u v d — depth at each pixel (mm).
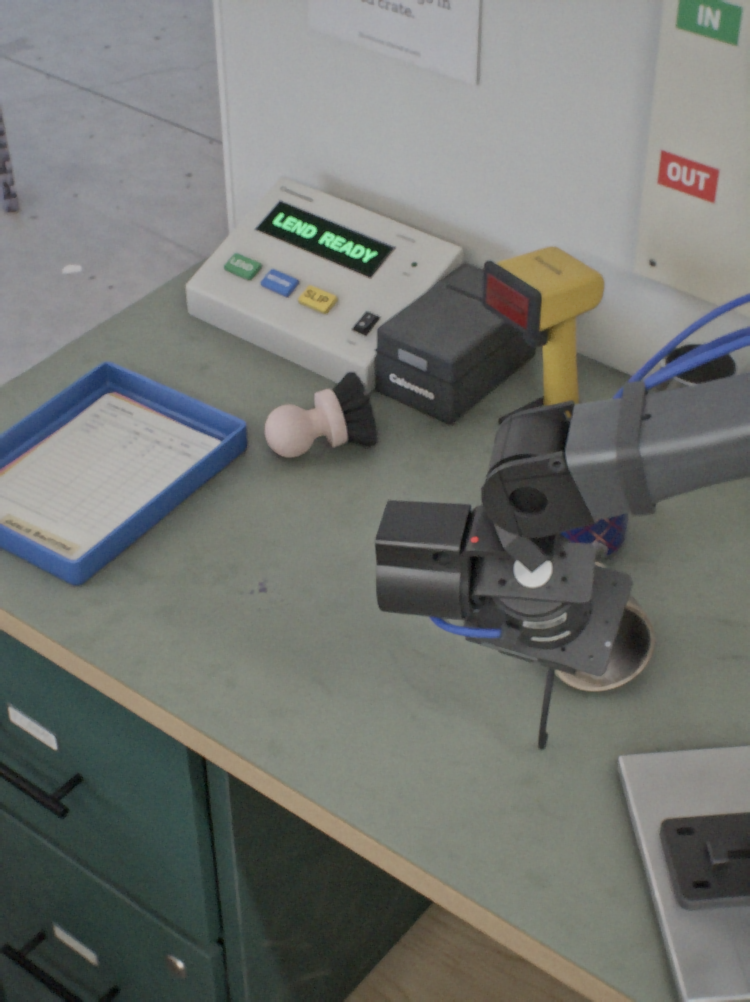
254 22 1766
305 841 1570
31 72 4200
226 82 1840
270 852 1520
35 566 1469
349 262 1713
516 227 1685
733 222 1503
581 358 1706
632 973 1152
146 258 3535
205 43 4324
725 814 1223
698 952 1144
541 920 1185
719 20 1406
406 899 1832
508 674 1368
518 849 1233
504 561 1067
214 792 1427
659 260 1577
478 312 1631
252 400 1653
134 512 1478
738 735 1317
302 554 1480
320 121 1781
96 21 4427
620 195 1583
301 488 1550
